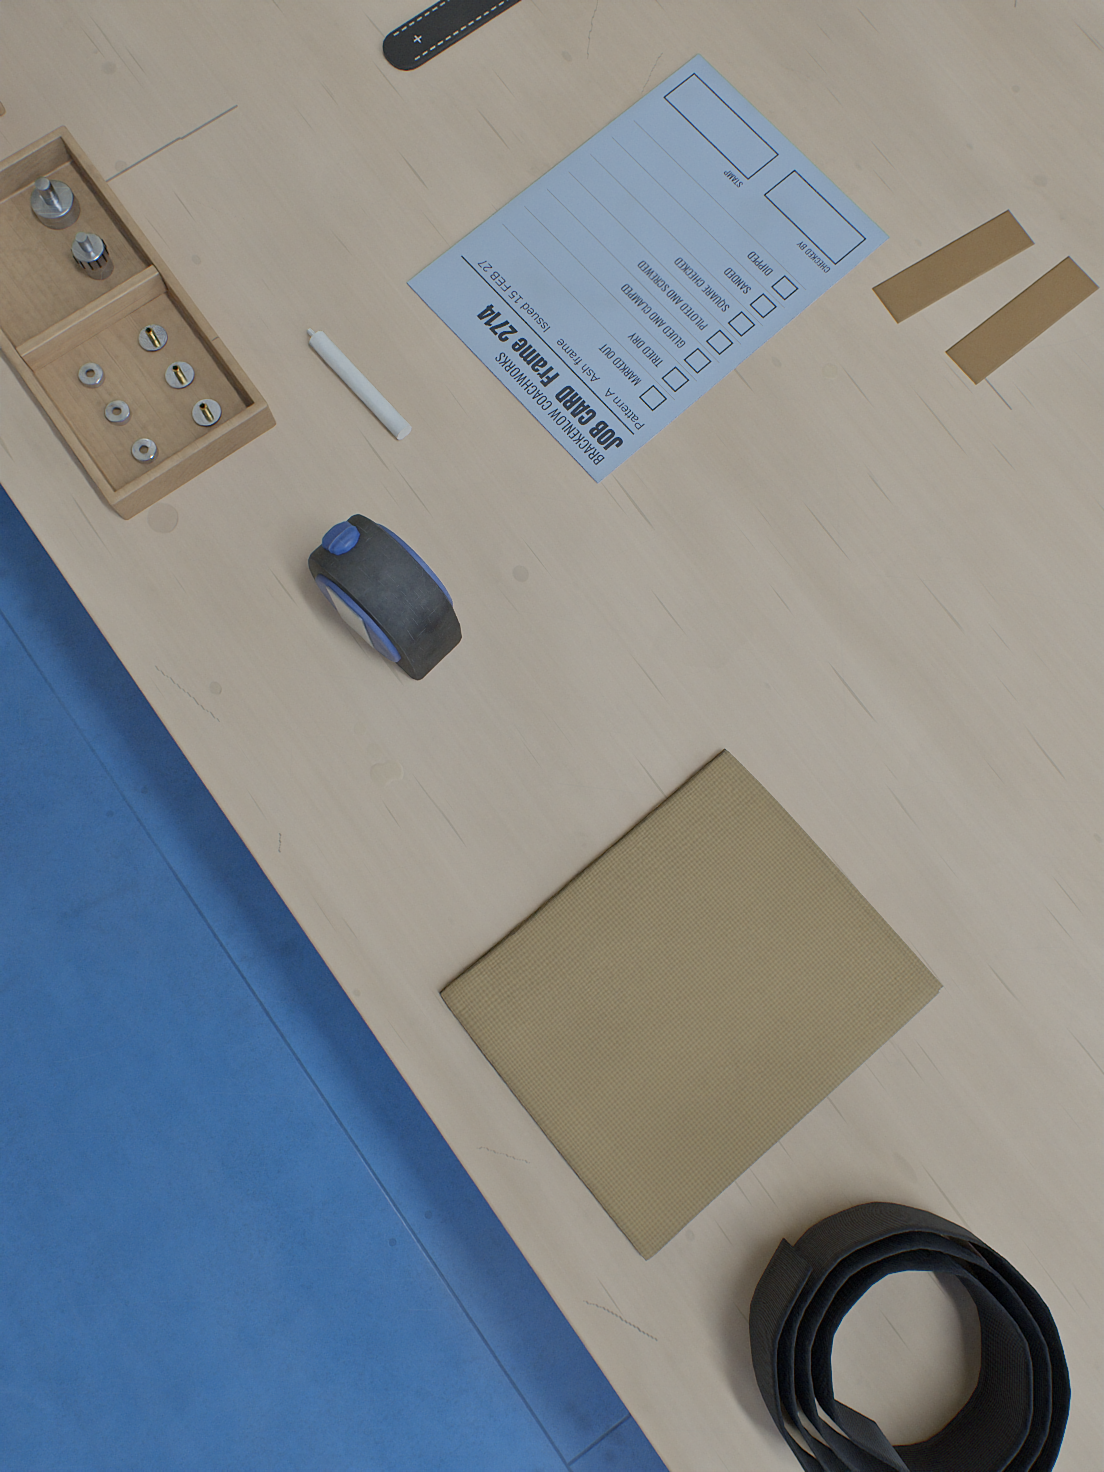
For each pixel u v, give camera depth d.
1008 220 0.601
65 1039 1.328
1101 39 0.624
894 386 0.582
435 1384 1.268
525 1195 0.504
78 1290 1.278
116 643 0.547
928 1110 0.515
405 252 0.590
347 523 0.496
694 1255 0.501
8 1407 1.254
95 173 0.570
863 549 0.565
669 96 0.609
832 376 0.582
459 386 0.577
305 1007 1.341
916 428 0.578
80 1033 1.330
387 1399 1.264
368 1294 1.284
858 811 0.540
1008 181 0.606
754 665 0.552
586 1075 0.508
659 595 0.558
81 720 1.400
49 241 0.582
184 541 0.558
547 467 0.569
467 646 0.551
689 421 0.576
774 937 0.521
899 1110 0.515
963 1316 0.499
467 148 0.602
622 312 0.585
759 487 0.570
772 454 0.573
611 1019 0.513
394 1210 1.301
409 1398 1.265
